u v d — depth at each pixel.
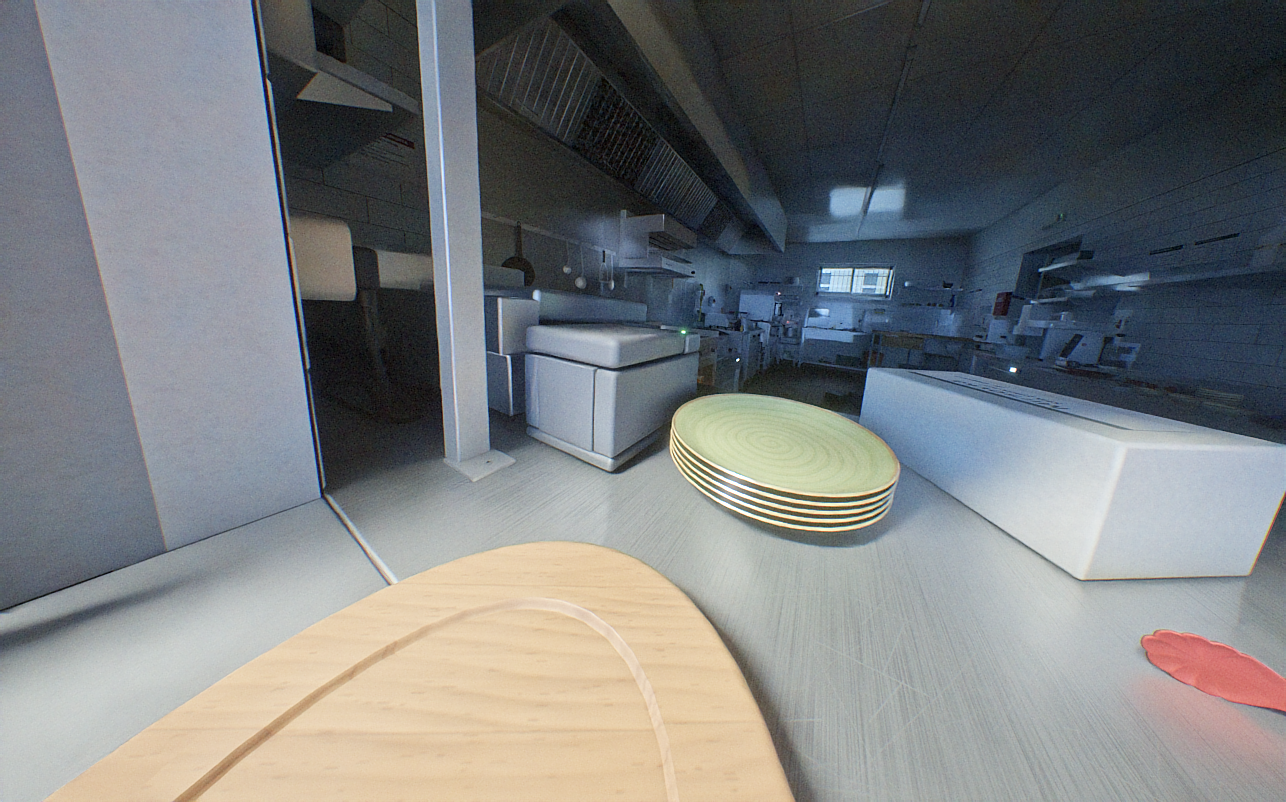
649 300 2.808
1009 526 0.242
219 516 0.190
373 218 1.091
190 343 0.174
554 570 0.141
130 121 0.152
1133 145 2.220
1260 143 1.525
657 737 0.091
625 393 0.284
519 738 0.089
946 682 0.140
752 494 0.234
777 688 0.133
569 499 0.247
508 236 1.540
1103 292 2.284
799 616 0.165
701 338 2.457
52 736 0.104
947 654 0.152
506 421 0.390
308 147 0.779
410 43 1.117
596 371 0.276
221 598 0.152
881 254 5.389
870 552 0.215
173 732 0.083
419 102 1.161
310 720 0.089
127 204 0.154
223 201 0.177
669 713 0.095
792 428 0.354
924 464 0.323
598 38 1.405
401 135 1.125
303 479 0.220
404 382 0.518
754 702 0.100
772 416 0.385
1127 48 1.516
